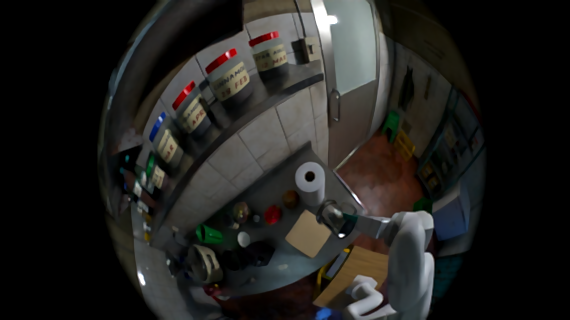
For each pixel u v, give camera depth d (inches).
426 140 32.73
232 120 8.60
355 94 30.81
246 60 12.47
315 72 9.86
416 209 33.07
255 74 14.06
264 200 29.36
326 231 22.40
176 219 18.29
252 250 16.69
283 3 6.83
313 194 19.65
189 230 24.24
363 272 13.83
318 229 23.04
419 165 39.75
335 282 14.71
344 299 10.91
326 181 28.22
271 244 23.33
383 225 5.98
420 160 40.59
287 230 24.48
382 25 11.69
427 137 31.01
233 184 25.95
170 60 3.76
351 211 23.10
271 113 21.03
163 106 7.00
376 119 54.96
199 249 17.29
